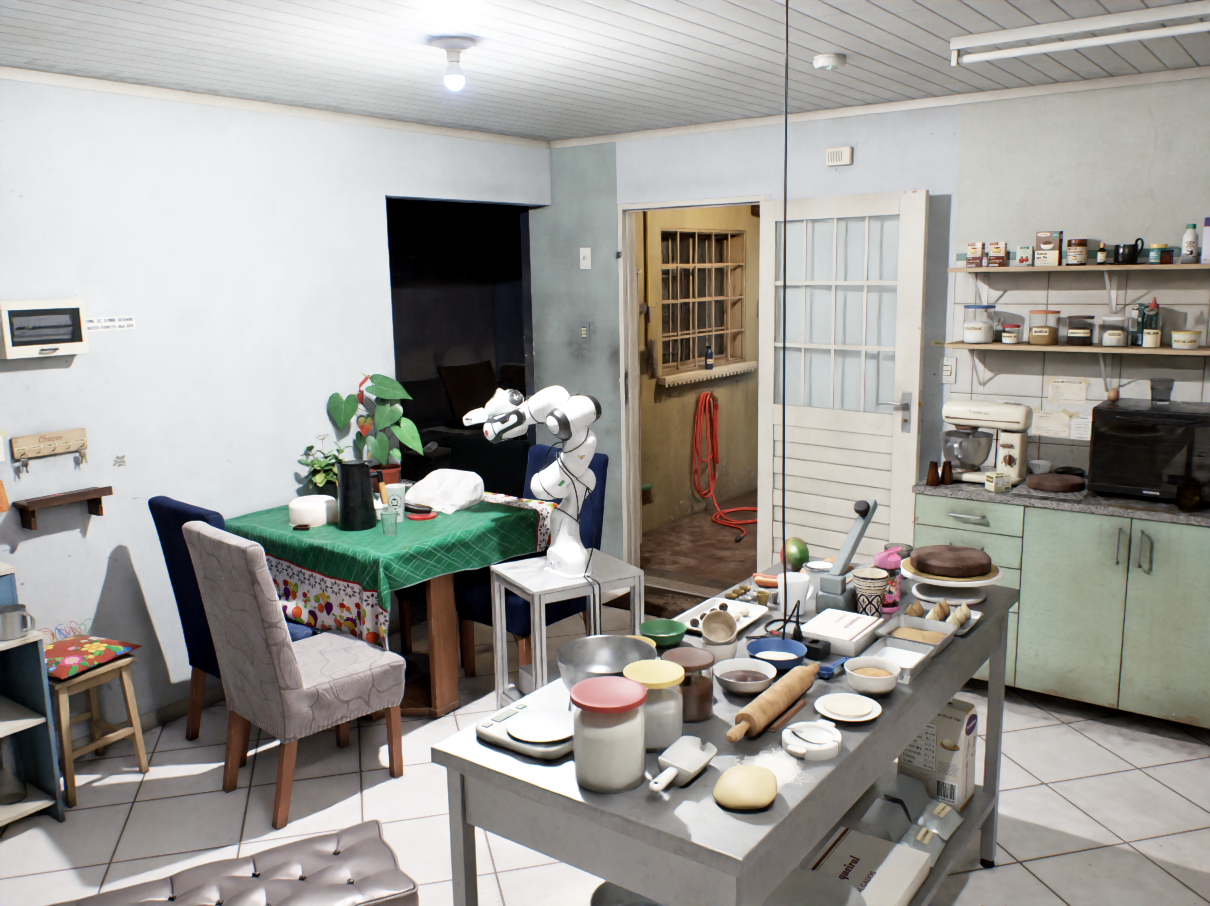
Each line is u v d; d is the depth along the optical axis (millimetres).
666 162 5336
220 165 4131
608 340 5736
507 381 9728
